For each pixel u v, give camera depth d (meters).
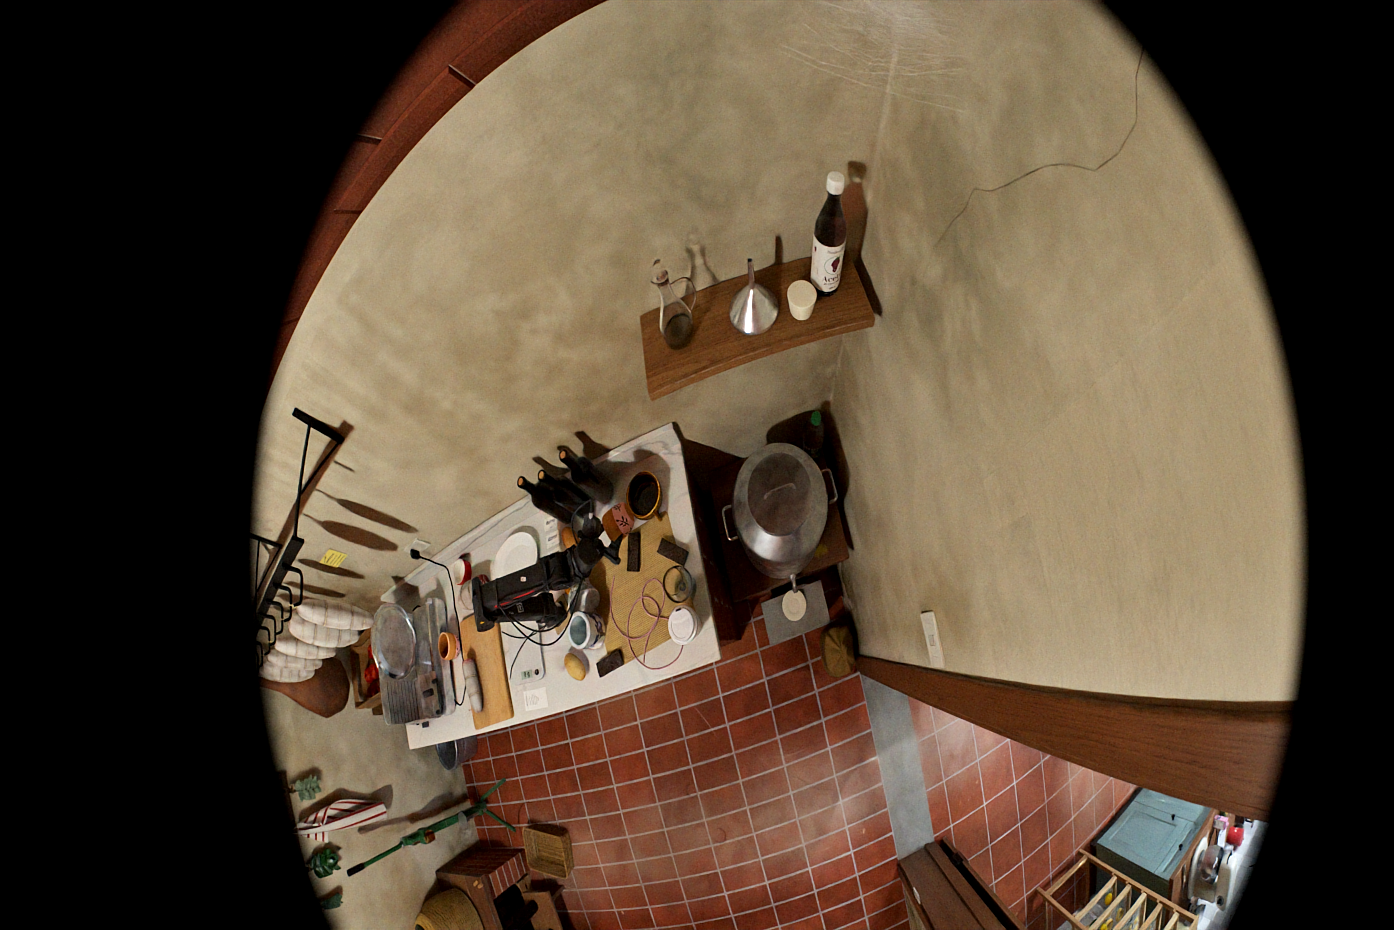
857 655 1.909
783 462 1.158
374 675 1.143
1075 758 0.388
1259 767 0.086
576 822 1.867
